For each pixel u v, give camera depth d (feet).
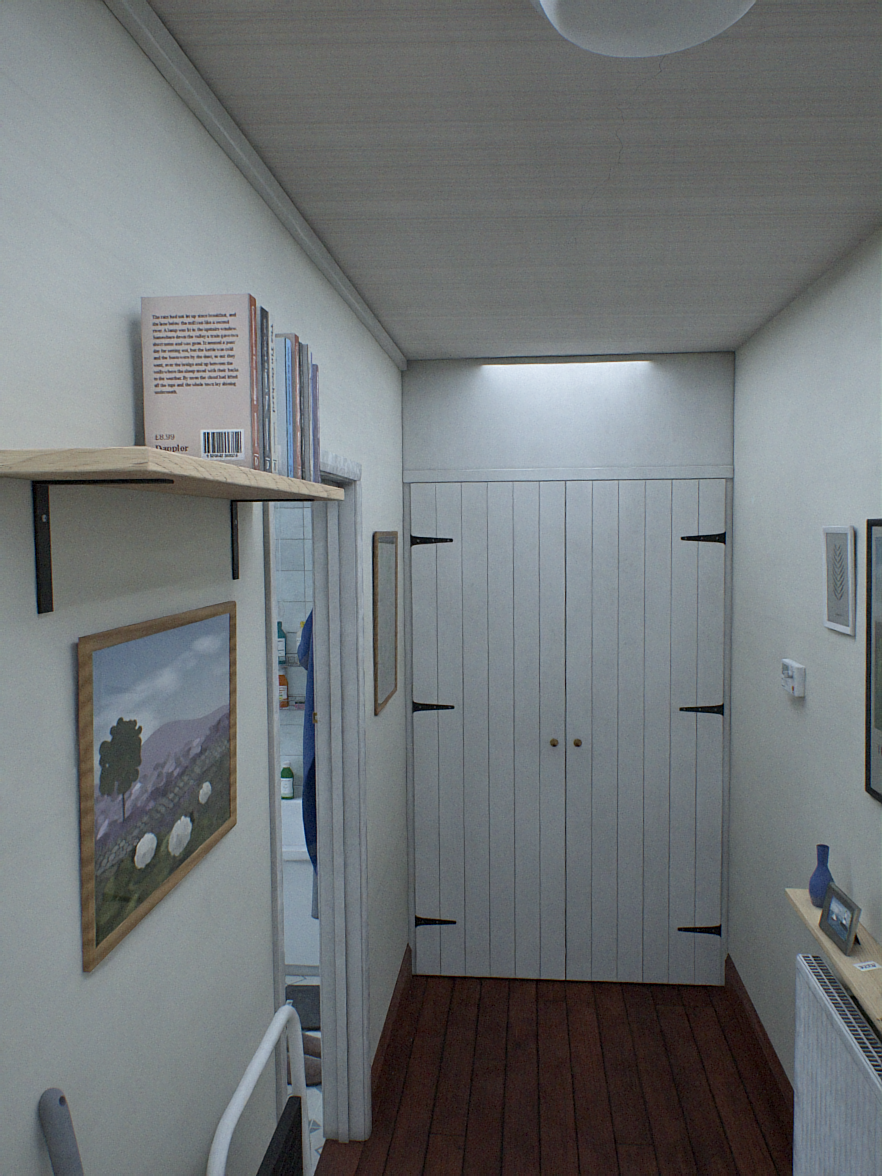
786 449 9.012
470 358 11.559
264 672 5.561
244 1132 5.142
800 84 4.463
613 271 7.692
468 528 11.610
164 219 4.050
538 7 3.620
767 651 9.753
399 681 11.380
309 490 4.447
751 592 10.444
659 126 4.916
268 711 5.616
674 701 11.518
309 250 6.569
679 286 8.191
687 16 3.387
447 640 11.732
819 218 6.412
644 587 11.479
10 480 2.838
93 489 3.380
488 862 11.880
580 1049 10.376
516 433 11.541
